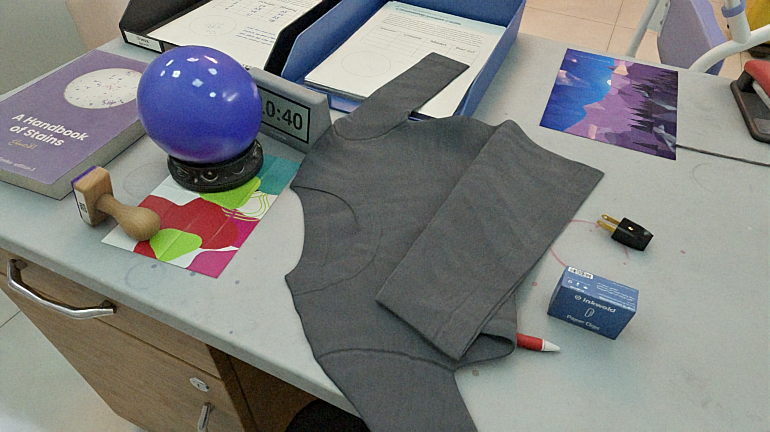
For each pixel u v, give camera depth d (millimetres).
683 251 501
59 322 698
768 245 512
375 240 486
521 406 380
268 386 691
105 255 462
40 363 1181
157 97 448
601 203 545
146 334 562
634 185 569
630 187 566
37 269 569
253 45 742
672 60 1722
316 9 725
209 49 475
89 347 725
